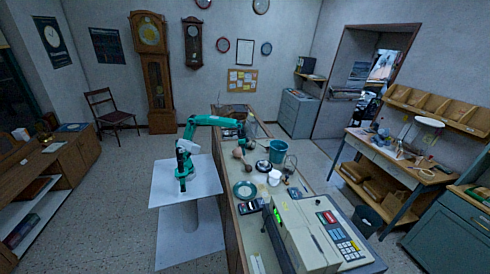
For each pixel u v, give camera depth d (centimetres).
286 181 129.4
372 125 224.2
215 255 166.6
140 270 151.5
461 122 153.6
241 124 120.9
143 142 315.9
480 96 148.9
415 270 170.0
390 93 214.3
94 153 253.6
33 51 201.1
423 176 151.9
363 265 75.0
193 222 175.8
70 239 168.0
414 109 184.1
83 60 282.6
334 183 265.7
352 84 333.9
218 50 323.4
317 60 346.6
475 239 133.8
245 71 352.5
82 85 284.8
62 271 146.4
